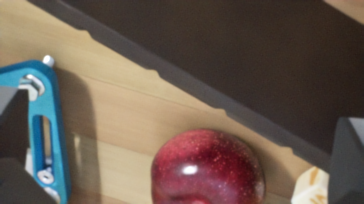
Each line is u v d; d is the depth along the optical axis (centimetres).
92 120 46.4
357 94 34.5
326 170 32.1
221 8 34.2
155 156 42.9
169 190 41.5
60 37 43.4
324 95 33.6
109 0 31.7
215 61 32.1
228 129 44.0
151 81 43.5
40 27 43.4
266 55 33.6
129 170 48.0
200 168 40.8
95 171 48.9
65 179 46.9
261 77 32.6
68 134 47.6
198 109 43.8
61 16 31.1
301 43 35.0
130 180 48.5
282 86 32.8
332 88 34.0
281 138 31.7
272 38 34.4
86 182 49.7
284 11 35.9
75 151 48.3
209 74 31.5
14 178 12.5
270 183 45.6
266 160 44.6
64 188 47.1
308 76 33.9
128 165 47.8
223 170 40.7
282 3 36.2
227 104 31.4
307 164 44.0
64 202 47.9
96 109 45.8
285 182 45.2
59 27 43.0
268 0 35.9
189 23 32.8
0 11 43.5
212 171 40.7
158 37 31.6
